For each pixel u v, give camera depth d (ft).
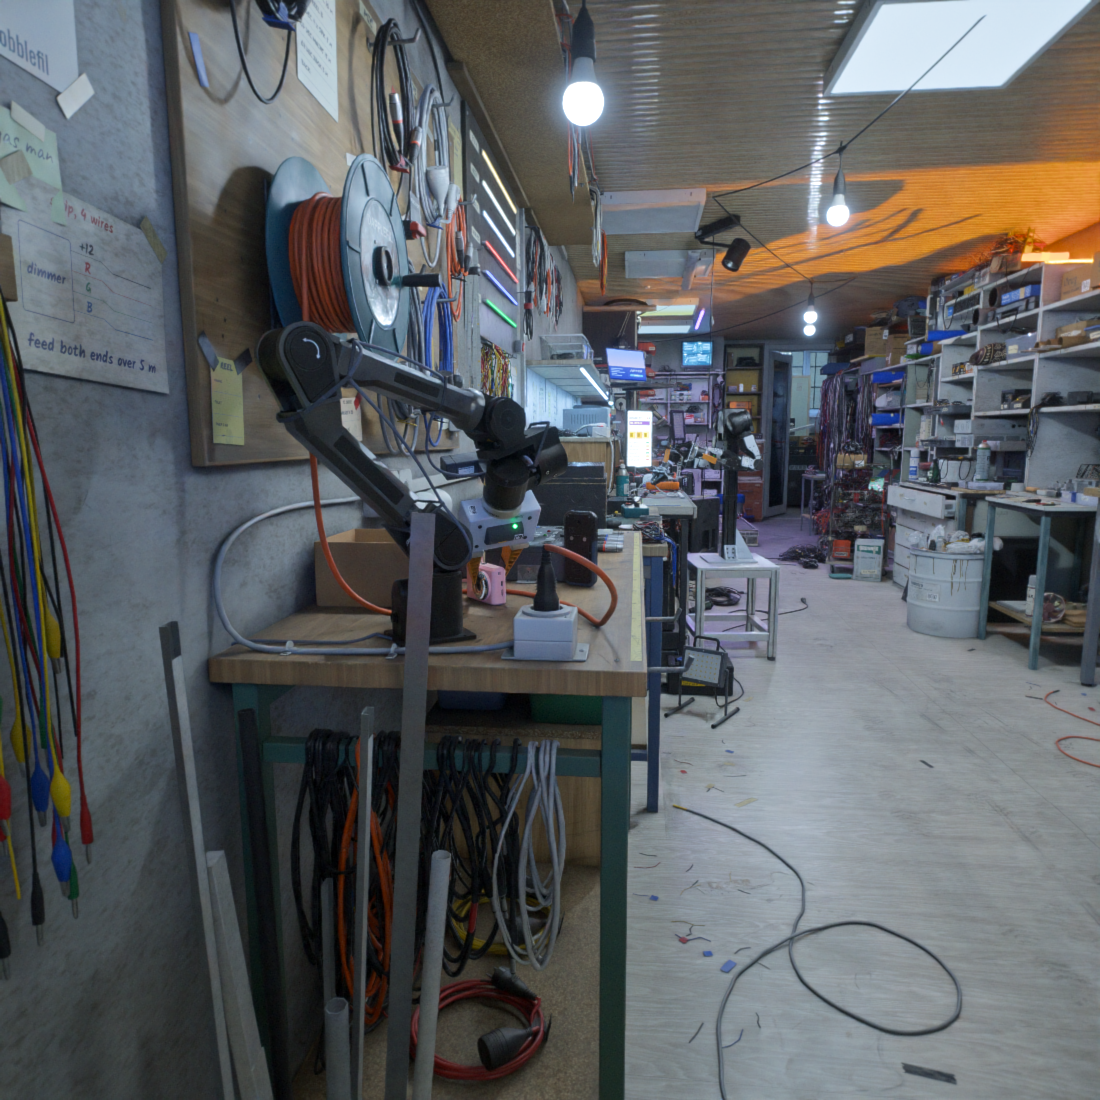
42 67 2.143
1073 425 14.432
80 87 2.286
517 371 10.684
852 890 6.242
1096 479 12.973
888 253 17.264
